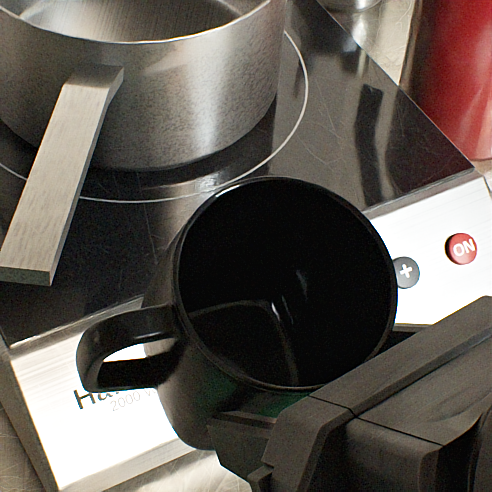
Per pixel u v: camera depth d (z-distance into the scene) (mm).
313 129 709
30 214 499
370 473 339
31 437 592
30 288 616
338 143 702
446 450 320
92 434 599
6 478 626
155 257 635
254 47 646
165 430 611
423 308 670
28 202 505
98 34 751
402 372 367
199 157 676
